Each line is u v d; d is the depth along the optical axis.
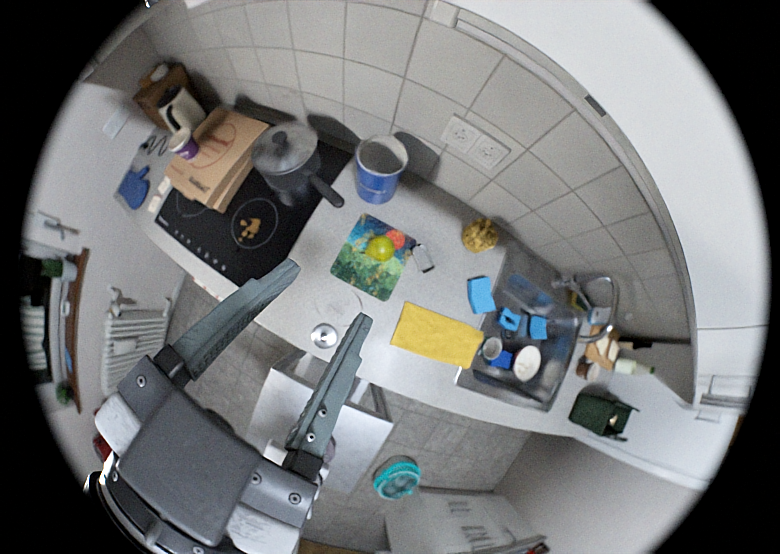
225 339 0.083
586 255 0.537
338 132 0.591
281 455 0.410
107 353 0.459
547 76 0.069
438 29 0.204
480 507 1.115
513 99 0.278
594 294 0.685
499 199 0.566
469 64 0.252
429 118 0.419
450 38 0.214
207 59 0.305
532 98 0.254
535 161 0.381
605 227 0.397
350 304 0.568
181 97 0.336
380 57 0.298
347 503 1.245
